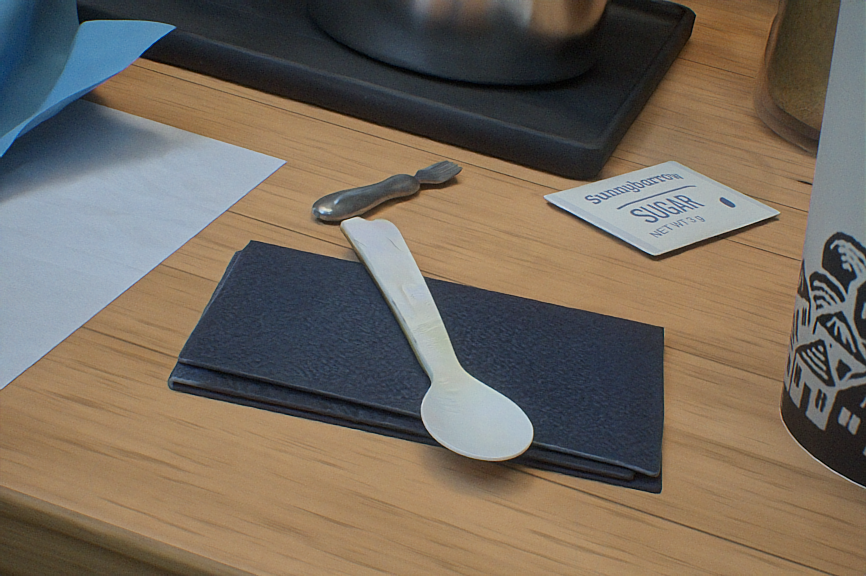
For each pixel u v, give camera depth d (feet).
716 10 2.302
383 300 1.354
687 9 2.137
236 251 1.400
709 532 1.170
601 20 1.895
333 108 1.728
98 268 1.349
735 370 1.388
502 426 1.198
